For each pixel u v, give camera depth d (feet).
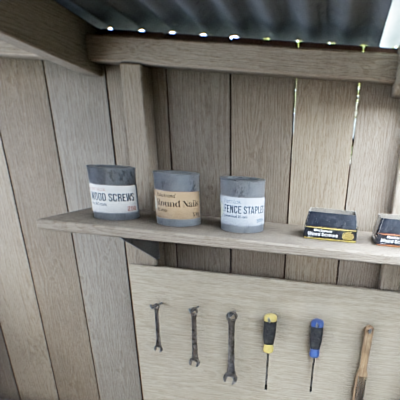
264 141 2.804
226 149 2.852
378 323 3.071
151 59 2.543
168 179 2.359
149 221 2.559
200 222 2.632
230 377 3.423
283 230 2.626
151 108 2.748
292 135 2.809
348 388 3.342
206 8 2.349
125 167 2.593
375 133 2.711
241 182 2.324
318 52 2.433
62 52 2.345
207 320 3.218
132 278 3.135
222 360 3.360
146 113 2.687
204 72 2.667
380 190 2.858
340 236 2.420
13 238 3.318
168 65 2.554
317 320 2.986
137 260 3.280
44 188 3.114
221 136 2.819
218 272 3.064
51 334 3.676
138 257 3.268
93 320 3.562
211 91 2.709
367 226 2.972
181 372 3.456
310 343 3.037
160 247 3.131
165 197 2.405
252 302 3.110
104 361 3.735
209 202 3.020
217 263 3.215
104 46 2.541
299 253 2.272
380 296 2.979
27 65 2.766
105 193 2.434
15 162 3.054
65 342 3.696
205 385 3.486
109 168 2.381
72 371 3.827
